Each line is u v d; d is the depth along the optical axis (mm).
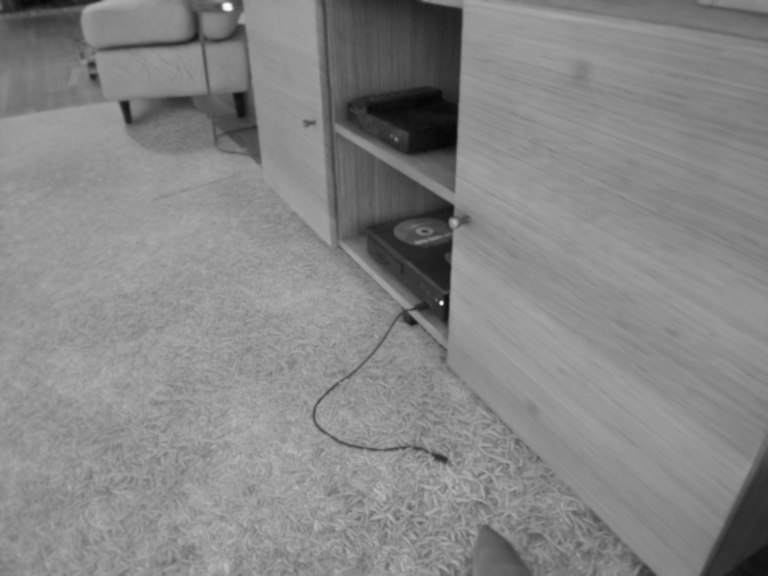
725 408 491
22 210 1665
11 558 720
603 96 522
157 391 998
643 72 478
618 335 584
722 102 425
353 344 1099
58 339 1128
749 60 398
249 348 1099
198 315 1193
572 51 540
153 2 2173
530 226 662
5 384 1015
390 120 996
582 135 557
